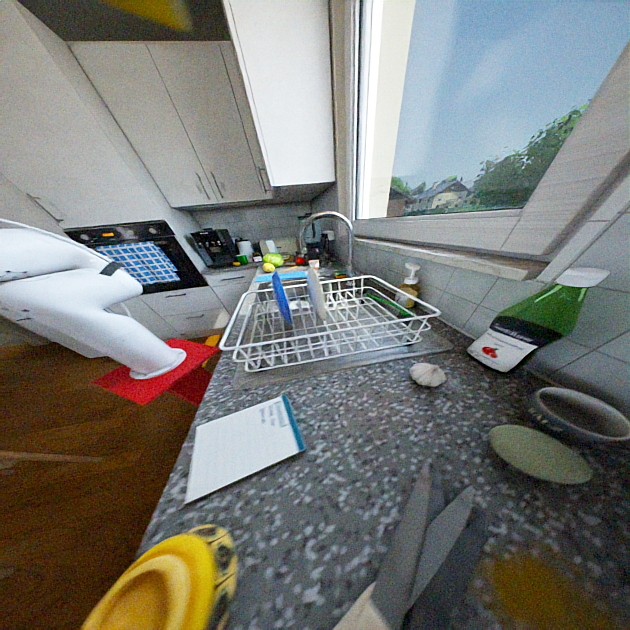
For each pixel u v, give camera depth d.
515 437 0.193
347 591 0.146
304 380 0.345
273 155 0.825
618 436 0.194
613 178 0.220
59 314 0.288
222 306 1.682
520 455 0.183
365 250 0.824
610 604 0.132
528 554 0.154
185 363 0.468
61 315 0.290
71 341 1.568
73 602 0.579
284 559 0.163
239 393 0.331
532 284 0.284
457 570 0.147
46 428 1.148
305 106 0.738
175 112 0.972
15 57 0.694
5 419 1.239
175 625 0.112
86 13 0.833
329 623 0.135
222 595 0.139
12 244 0.276
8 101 0.756
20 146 0.842
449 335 0.426
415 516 0.171
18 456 0.726
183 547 0.146
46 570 0.641
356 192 0.881
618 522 0.164
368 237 0.878
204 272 1.397
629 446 0.212
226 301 1.651
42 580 0.623
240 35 0.603
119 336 0.359
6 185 0.920
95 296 0.321
